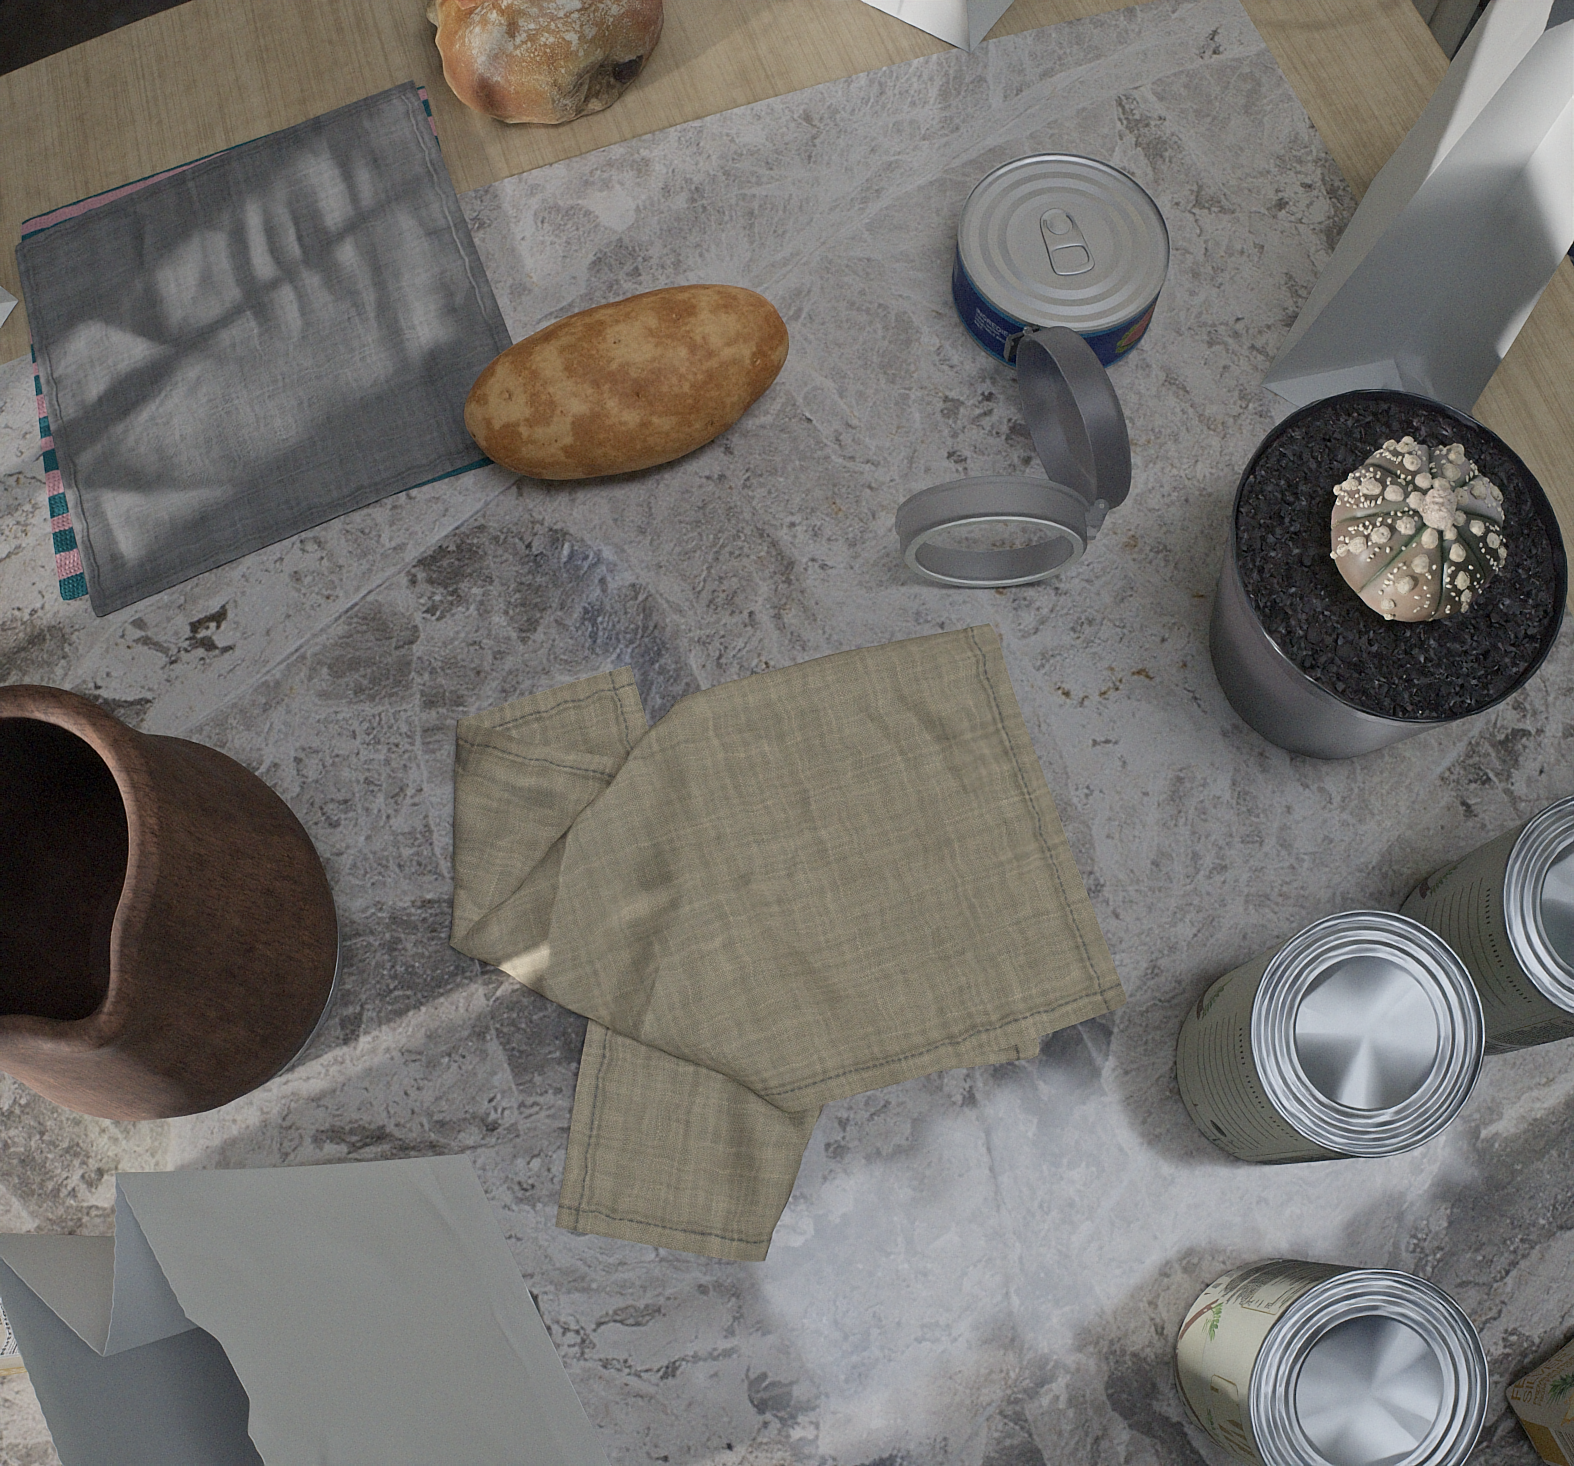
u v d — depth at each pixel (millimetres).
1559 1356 525
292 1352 356
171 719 611
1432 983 471
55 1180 564
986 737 604
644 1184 563
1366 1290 447
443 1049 577
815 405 644
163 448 640
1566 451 639
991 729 605
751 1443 540
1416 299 572
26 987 529
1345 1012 470
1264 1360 443
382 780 604
